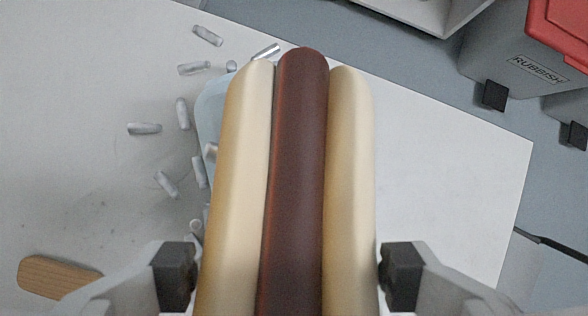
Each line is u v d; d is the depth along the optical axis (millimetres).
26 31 353
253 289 105
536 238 734
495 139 406
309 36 1161
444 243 388
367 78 393
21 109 347
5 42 349
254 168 118
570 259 1214
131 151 358
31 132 346
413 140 394
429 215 389
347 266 105
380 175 386
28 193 341
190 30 375
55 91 353
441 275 91
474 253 392
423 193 390
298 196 114
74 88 355
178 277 96
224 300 96
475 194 397
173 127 364
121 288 86
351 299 99
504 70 1058
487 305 77
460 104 1205
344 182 117
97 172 352
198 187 363
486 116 1214
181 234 357
